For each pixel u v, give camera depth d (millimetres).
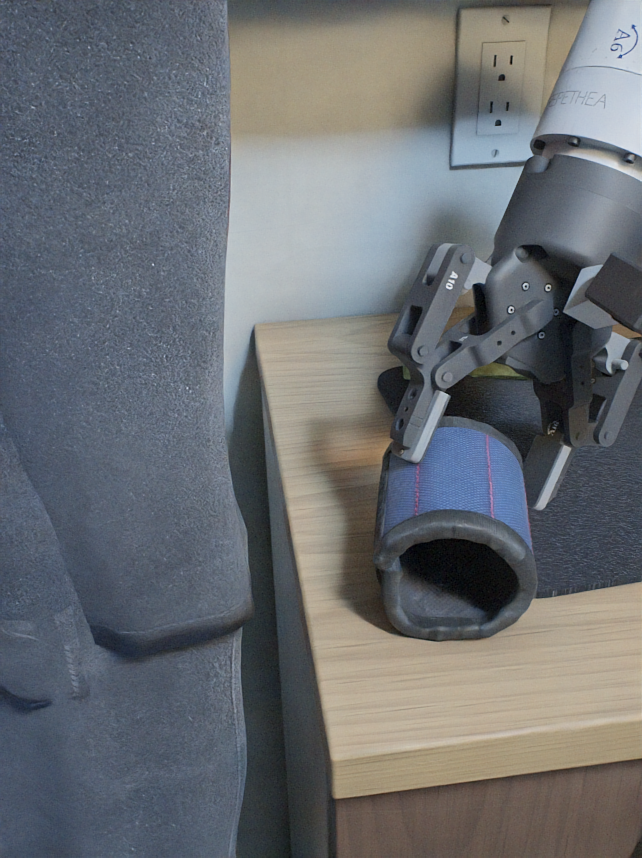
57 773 419
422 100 680
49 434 326
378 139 690
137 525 352
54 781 423
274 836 1124
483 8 647
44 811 448
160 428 333
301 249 728
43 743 408
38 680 382
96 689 402
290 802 982
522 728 385
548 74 682
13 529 344
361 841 440
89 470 334
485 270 429
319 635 435
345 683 409
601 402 492
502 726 386
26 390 315
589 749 394
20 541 347
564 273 437
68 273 294
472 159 702
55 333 304
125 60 267
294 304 752
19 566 350
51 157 275
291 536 506
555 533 491
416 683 408
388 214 723
